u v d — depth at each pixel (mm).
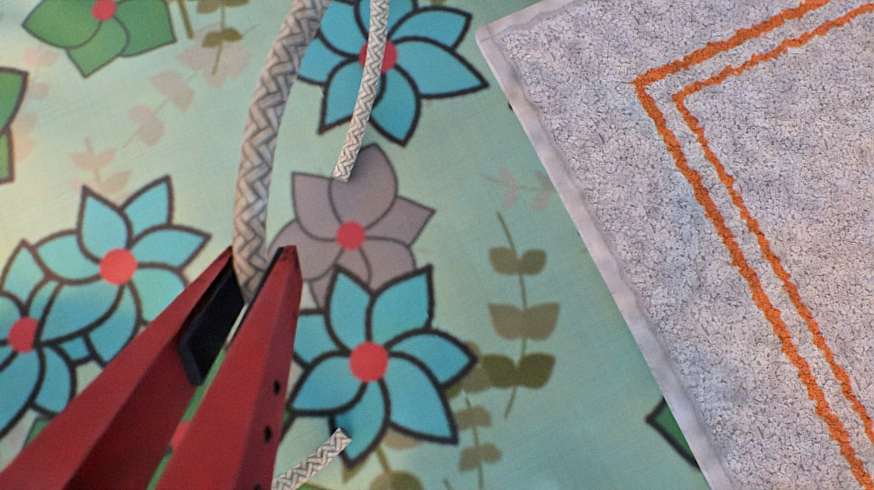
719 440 174
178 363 78
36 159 197
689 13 206
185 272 189
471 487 175
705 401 177
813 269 186
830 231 189
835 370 179
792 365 179
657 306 183
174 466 55
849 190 192
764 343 181
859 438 175
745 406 177
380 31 169
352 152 191
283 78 93
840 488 172
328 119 201
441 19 210
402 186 196
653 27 205
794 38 205
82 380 181
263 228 94
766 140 196
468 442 178
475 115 202
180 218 193
